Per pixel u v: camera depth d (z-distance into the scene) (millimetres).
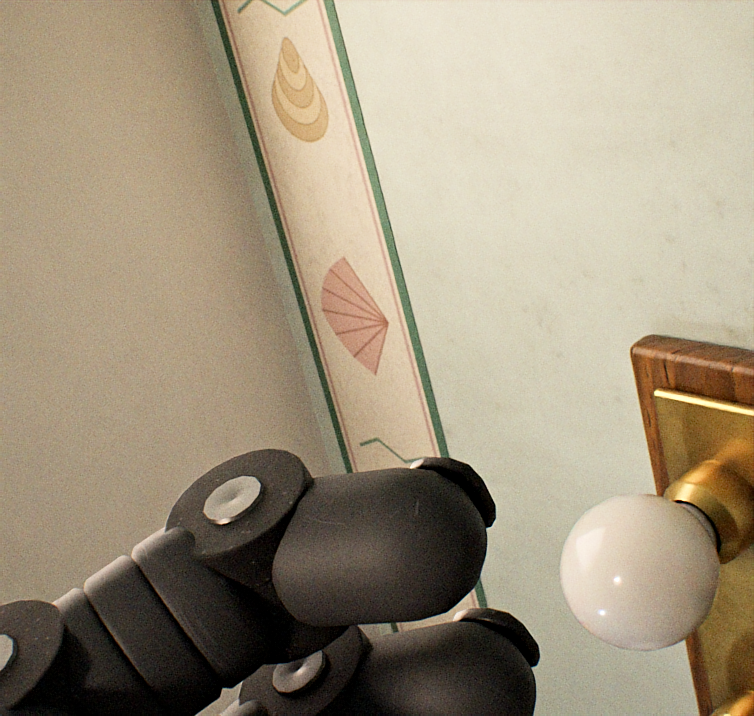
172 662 171
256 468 184
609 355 821
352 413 1057
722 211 712
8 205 909
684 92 697
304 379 1086
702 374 740
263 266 1046
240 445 1057
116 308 971
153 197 977
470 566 170
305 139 949
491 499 177
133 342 984
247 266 1036
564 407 871
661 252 755
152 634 171
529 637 185
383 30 843
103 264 960
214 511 179
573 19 729
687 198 725
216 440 1042
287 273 1040
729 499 729
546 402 882
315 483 179
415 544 166
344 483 175
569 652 983
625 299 791
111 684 169
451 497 171
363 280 970
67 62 921
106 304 966
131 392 989
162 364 1002
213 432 1039
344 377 1043
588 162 766
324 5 872
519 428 914
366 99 883
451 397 955
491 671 177
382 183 909
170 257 993
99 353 968
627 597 682
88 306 957
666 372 760
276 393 1071
